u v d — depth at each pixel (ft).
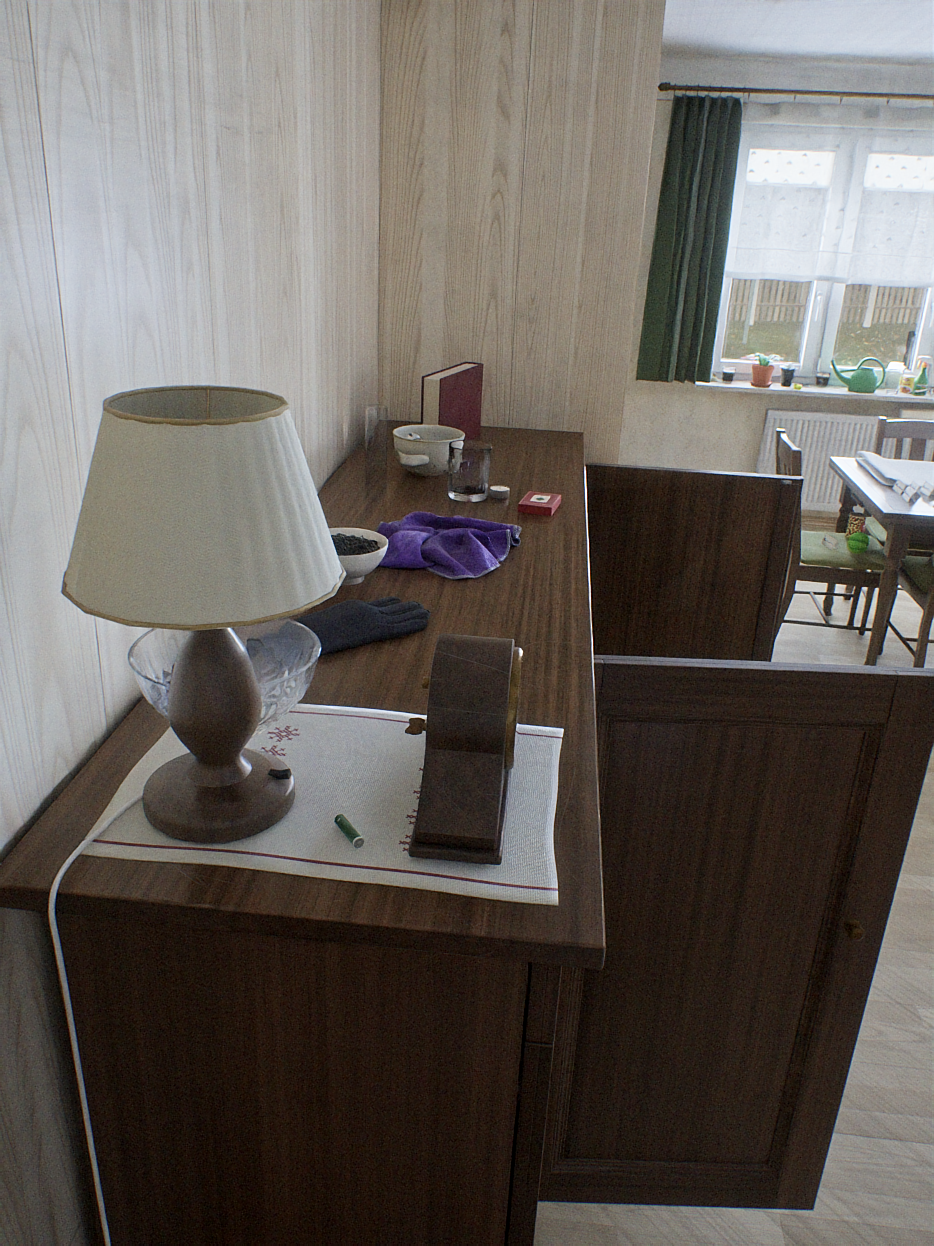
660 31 7.138
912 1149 7.020
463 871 2.864
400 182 7.691
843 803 4.950
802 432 19.575
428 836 2.867
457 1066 3.130
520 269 7.848
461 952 2.659
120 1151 3.433
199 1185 3.460
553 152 7.506
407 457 6.516
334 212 6.323
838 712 4.708
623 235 7.679
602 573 8.337
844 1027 5.463
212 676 2.849
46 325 2.907
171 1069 3.258
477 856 2.843
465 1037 3.080
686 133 17.646
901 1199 6.662
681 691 4.667
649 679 4.643
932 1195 6.699
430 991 3.024
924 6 12.360
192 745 2.926
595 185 7.564
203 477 2.463
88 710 3.378
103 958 3.102
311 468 6.244
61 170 2.923
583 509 6.225
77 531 2.668
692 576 8.263
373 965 3.007
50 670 3.092
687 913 5.215
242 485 2.506
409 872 2.849
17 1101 3.096
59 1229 3.468
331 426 6.710
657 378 19.050
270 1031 3.151
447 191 7.682
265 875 2.814
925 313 19.129
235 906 2.689
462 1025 3.063
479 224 7.751
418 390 8.290
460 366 7.656
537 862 2.916
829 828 5.007
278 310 5.254
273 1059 3.196
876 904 5.140
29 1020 3.133
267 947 3.021
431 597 4.779
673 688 4.661
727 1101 5.735
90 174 3.100
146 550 2.479
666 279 18.375
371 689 3.880
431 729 2.956
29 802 3.026
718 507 8.018
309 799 3.167
